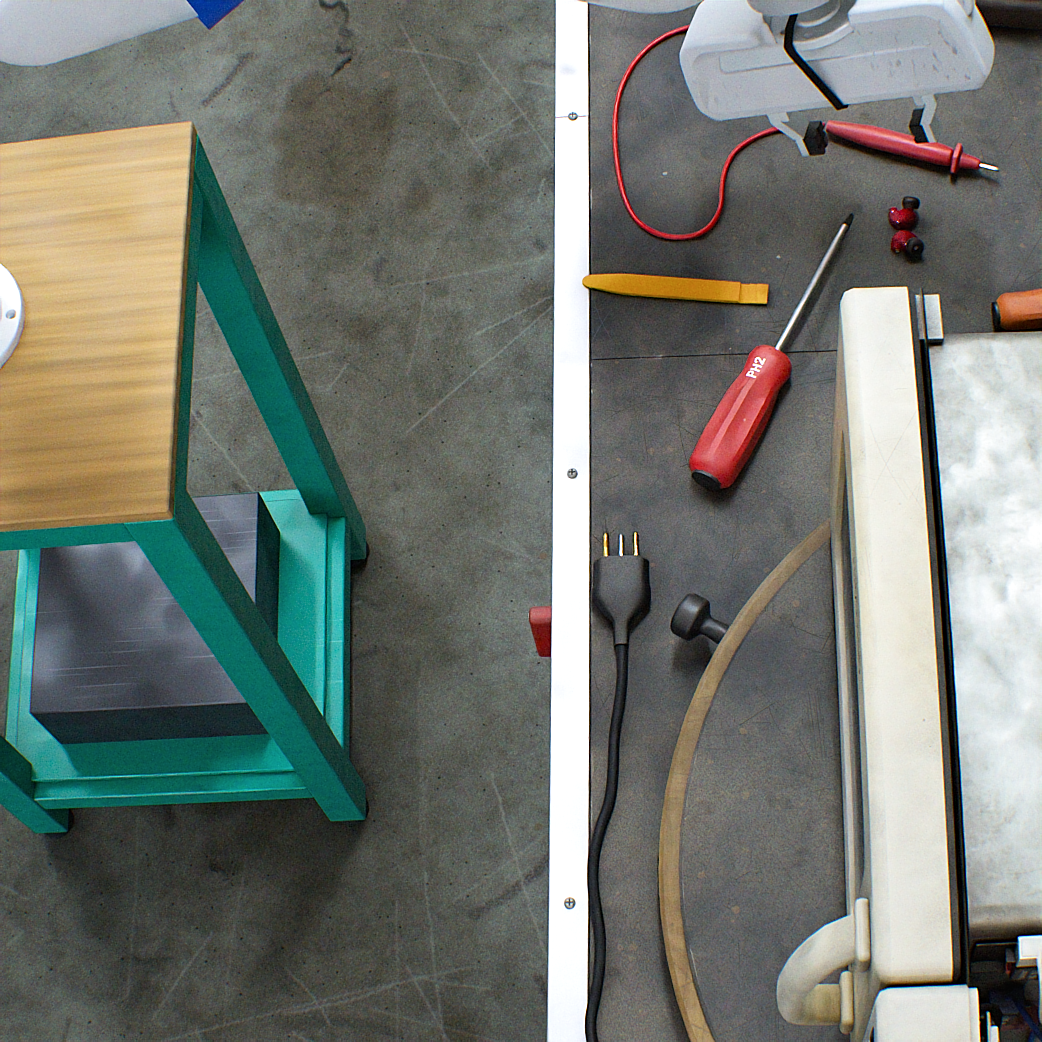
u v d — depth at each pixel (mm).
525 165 2512
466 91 2571
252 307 1784
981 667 923
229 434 2400
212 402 2421
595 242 1390
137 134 1593
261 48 2642
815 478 1297
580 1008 1171
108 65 2663
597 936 1182
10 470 1476
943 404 981
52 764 2088
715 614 1266
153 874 2182
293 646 2113
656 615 1270
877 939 868
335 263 2483
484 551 2298
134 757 2081
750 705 1190
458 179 2515
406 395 2394
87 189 1576
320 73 2612
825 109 1415
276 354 1868
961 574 943
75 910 2174
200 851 2187
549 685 2222
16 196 1582
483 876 2140
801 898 1138
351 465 2364
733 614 1264
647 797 1221
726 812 1164
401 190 2518
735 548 1283
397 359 2416
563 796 1227
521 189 2497
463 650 2251
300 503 2182
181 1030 2104
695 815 1166
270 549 2114
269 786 2063
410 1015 2085
